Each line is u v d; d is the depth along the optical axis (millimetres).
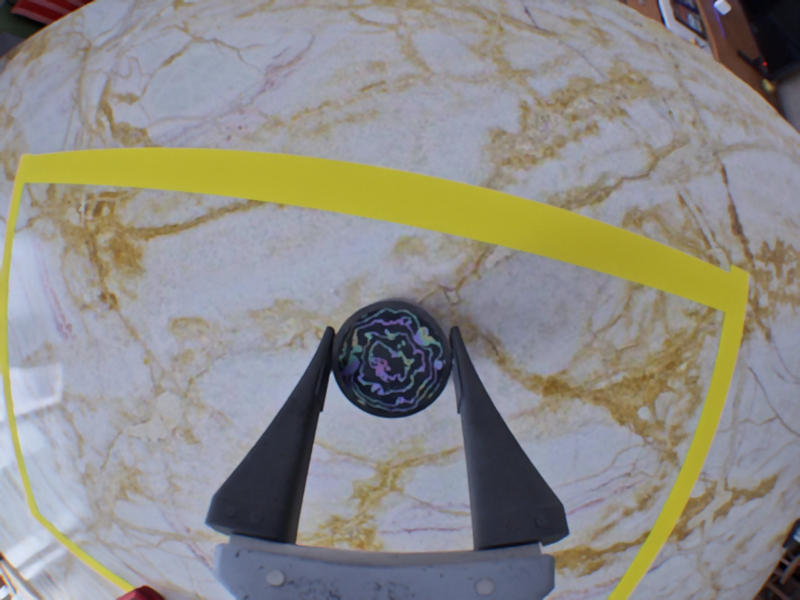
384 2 204
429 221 209
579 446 209
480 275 209
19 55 223
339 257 211
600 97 201
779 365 198
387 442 214
